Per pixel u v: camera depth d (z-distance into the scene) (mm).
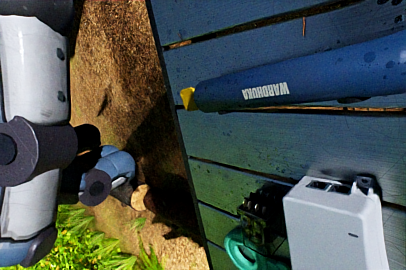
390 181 182
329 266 200
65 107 53
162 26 295
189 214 1653
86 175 77
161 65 323
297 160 232
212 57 259
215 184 335
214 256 408
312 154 219
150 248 2129
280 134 235
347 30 166
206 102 240
